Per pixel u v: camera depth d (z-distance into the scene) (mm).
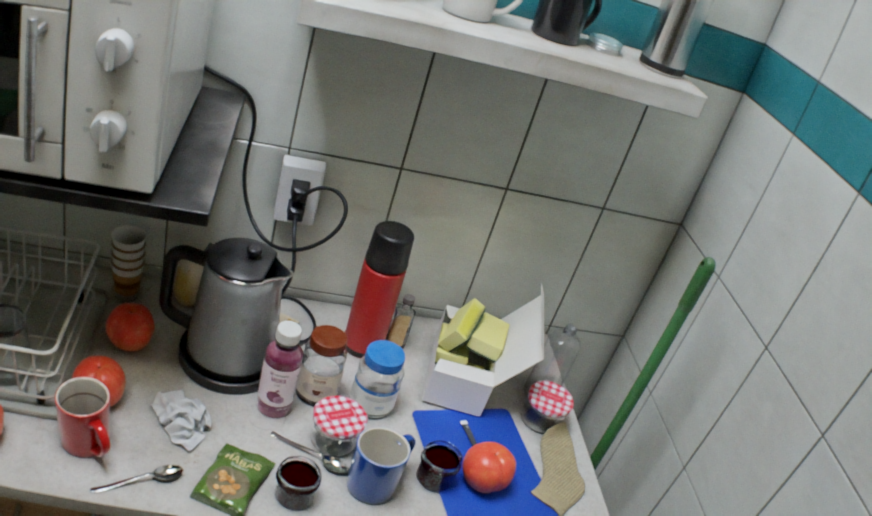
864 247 934
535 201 1369
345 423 1108
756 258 1179
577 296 1509
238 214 1325
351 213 1347
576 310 1531
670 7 1049
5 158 789
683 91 1055
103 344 1188
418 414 1253
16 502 984
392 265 1228
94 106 768
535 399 1269
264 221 1338
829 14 1054
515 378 1406
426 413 1260
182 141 997
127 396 1109
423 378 1339
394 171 1306
